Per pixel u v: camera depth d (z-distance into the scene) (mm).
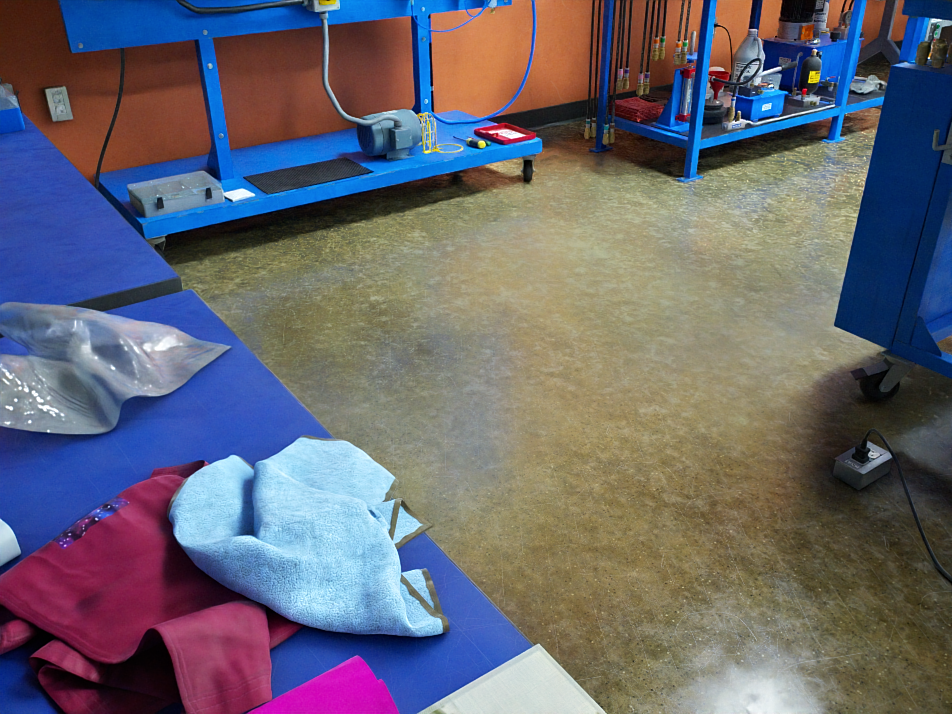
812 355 2313
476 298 2653
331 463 653
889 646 1446
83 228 1125
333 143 3517
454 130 3668
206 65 2914
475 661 497
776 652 1438
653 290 2685
